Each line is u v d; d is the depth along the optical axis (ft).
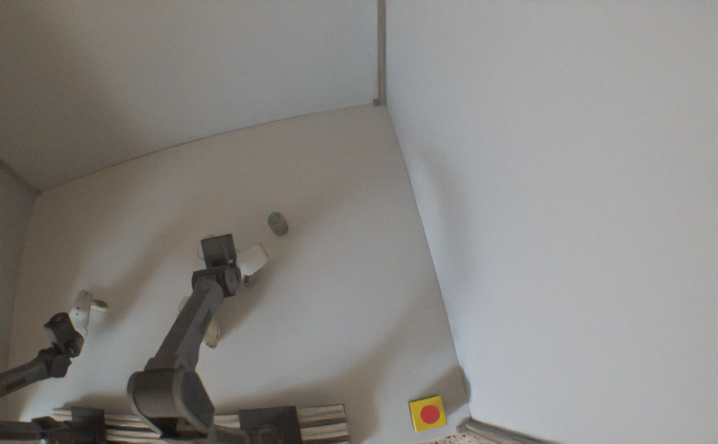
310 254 2.893
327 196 3.139
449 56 1.533
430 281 2.746
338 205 3.092
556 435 1.022
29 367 1.557
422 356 2.481
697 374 0.427
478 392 2.010
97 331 2.592
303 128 3.526
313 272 2.821
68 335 1.965
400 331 2.577
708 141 0.381
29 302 2.710
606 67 0.596
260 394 2.381
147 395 1.040
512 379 1.441
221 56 2.713
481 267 1.701
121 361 2.472
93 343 2.536
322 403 2.348
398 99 2.932
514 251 1.292
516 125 1.088
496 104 1.196
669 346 0.517
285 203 3.125
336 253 2.888
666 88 0.448
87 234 3.079
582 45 0.650
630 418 0.627
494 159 1.327
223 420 2.210
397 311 2.649
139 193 3.277
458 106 1.588
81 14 1.848
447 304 2.549
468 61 1.338
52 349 1.890
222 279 1.889
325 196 3.140
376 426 2.257
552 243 1.000
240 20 2.446
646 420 0.565
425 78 2.009
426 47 1.836
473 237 1.752
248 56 2.793
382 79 3.307
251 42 2.670
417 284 2.740
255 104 3.327
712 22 0.297
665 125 0.476
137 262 2.910
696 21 0.327
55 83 2.271
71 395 2.283
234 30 2.516
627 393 0.650
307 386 2.409
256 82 3.081
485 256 1.622
